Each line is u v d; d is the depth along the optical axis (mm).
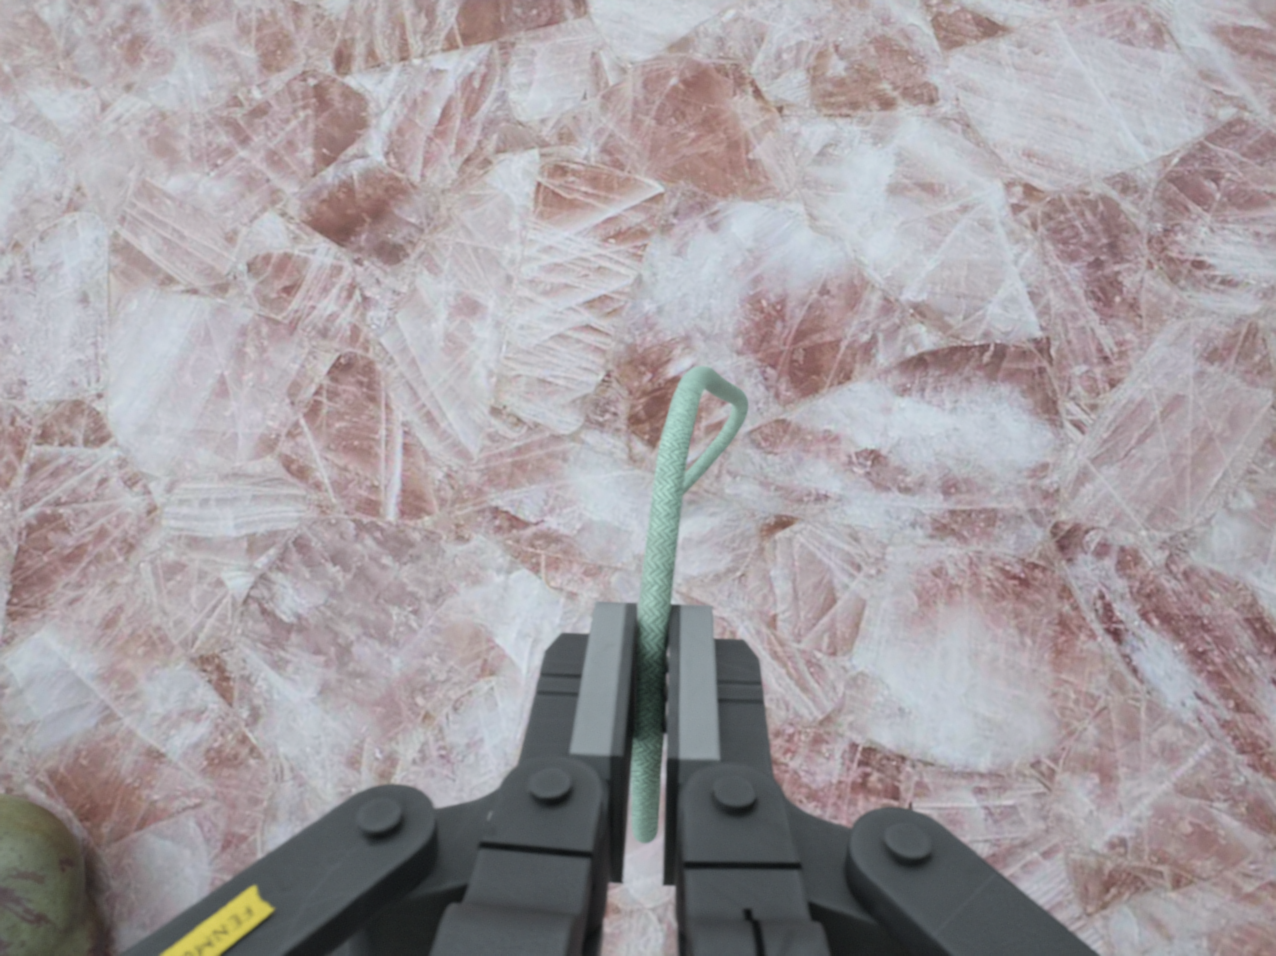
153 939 87
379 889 94
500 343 357
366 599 340
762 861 96
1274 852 310
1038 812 316
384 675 334
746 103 372
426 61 382
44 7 395
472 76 380
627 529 341
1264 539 330
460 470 348
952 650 327
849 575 334
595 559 339
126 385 360
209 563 345
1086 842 313
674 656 130
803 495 340
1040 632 327
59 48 391
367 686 334
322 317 362
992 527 335
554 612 336
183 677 337
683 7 382
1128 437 339
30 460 356
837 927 97
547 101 376
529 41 382
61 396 360
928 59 372
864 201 362
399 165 373
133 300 367
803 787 321
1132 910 308
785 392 348
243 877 94
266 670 336
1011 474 338
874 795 319
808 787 320
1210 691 321
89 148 381
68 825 329
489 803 110
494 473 347
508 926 83
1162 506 334
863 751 322
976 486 338
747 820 101
